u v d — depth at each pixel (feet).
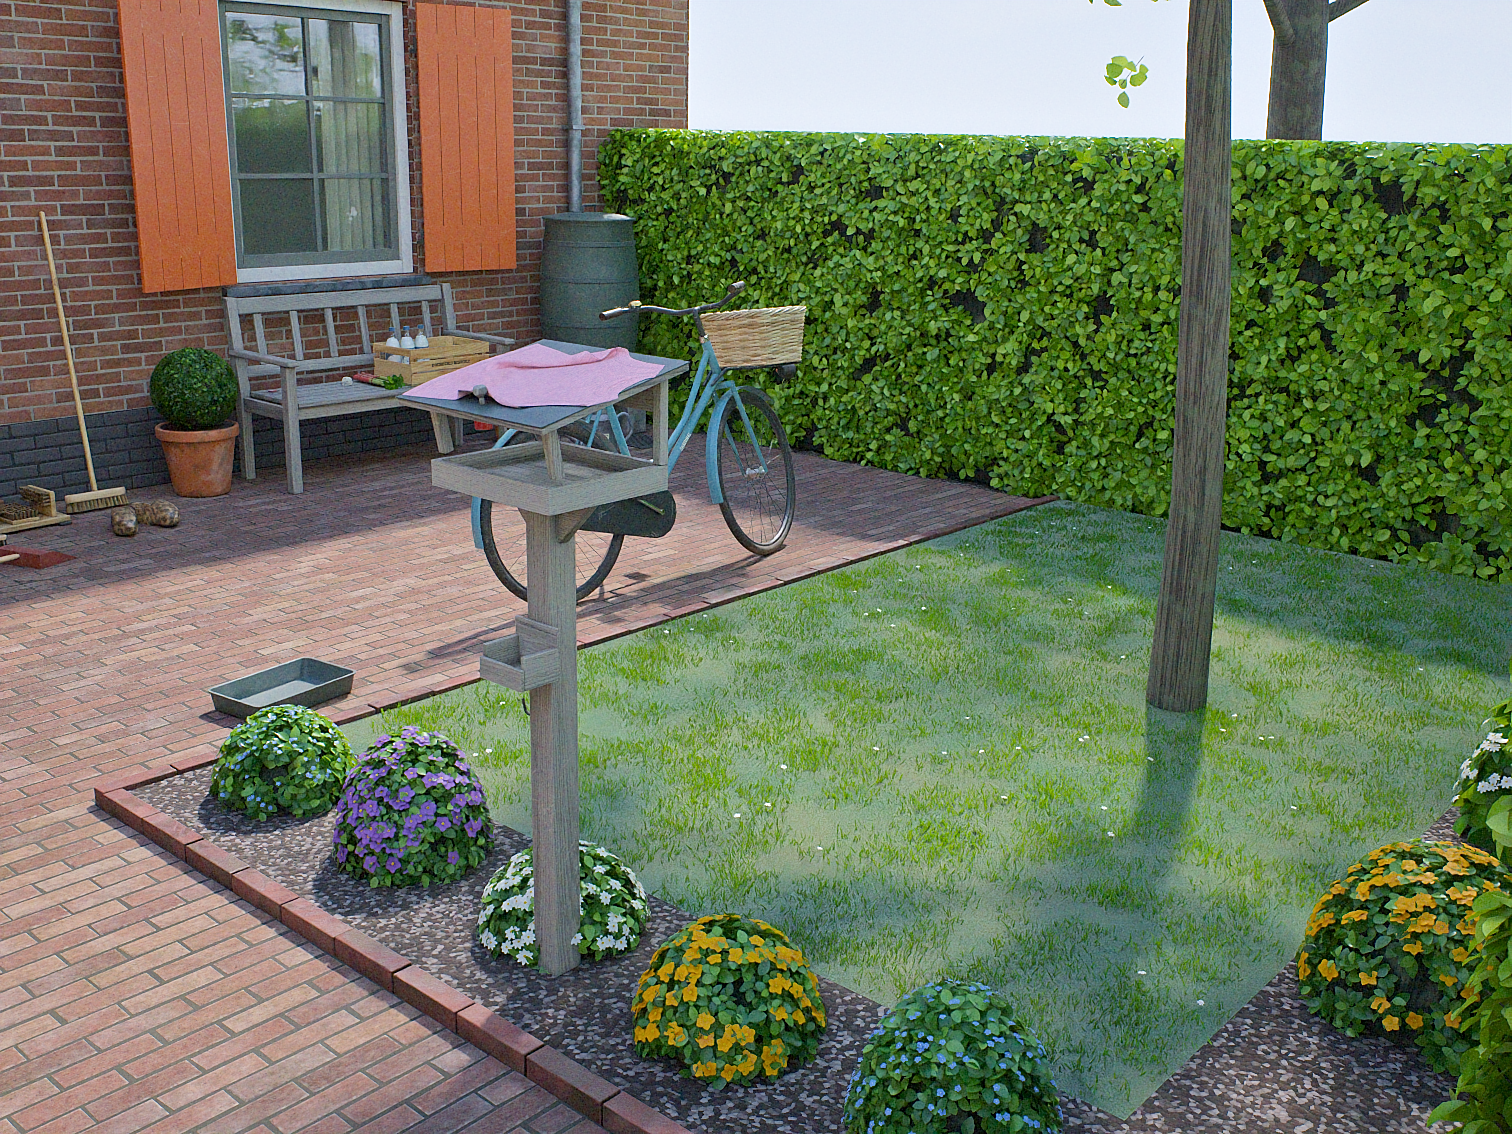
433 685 15.381
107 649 16.646
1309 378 21.259
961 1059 8.005
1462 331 19.979
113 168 22.714
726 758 13.863
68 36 21.854
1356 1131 8.765
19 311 22.086
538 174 28.858
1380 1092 9.133
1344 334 21.038
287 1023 9.780
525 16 27.899
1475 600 19.256
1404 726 14.910
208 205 23.607
